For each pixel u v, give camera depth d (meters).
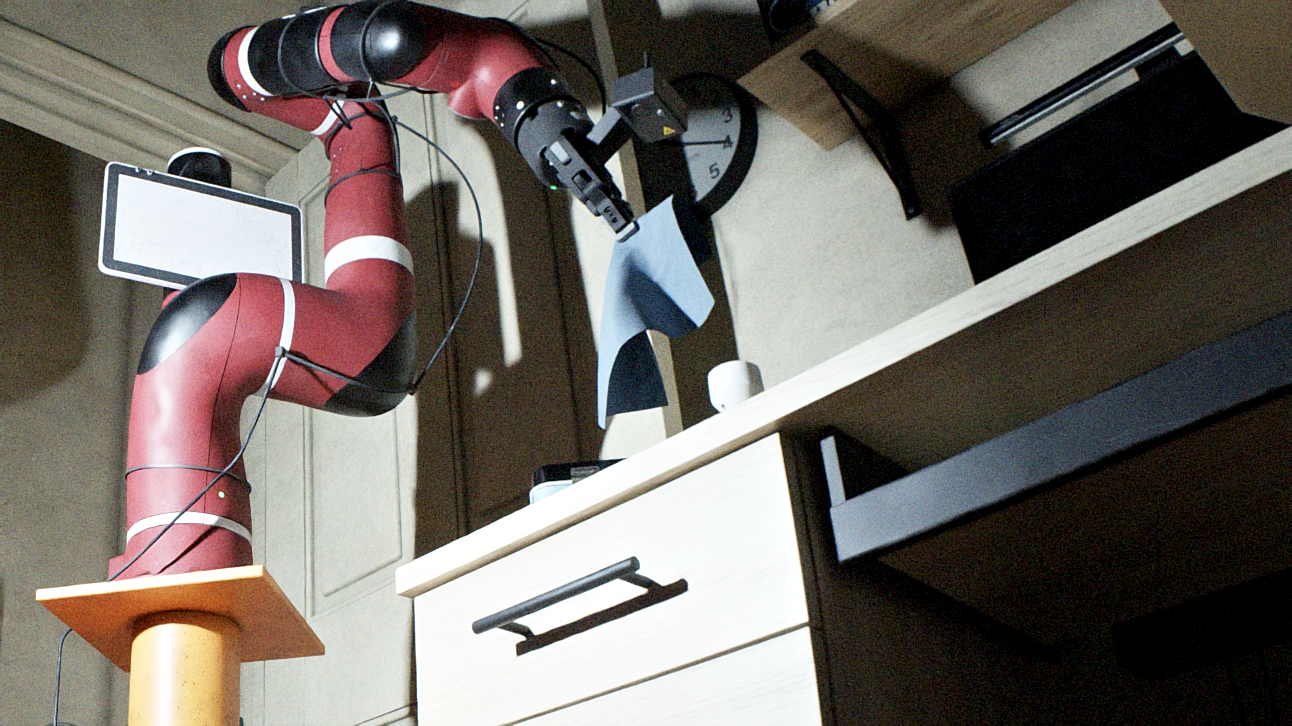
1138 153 1.076
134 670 1.385
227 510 1.418
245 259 1.599
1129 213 0.665
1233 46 0.792
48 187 3.554
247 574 1.288
